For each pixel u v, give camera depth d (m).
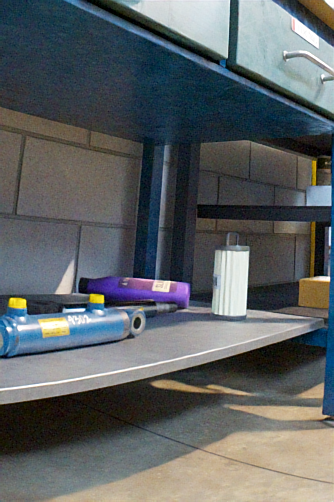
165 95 0.856
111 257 1.339
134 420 0.911
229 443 0.817
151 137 1.265
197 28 0.661
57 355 0.601
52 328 0.607
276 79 0.812
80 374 0.531
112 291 1.066
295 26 0.891
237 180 1.864
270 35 0.817
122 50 0.651
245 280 1.004
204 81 0.762
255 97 0.833
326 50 0.994
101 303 0.698
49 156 1.232
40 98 0.939
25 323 0.581
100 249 1.313
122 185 1.411
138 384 1.161
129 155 1.456
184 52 0.661
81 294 1.166
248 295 1.533
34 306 0.759
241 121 1.018
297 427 0.900
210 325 0.901
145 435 0.835
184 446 0.795
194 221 1.495
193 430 0.877
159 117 1.029
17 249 1.119
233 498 0.592
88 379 0.526
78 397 1.016
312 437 0.841
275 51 0.823
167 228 1.537
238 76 0.755
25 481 0.578
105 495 0.576
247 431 0.880
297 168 2.257
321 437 0.839
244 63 0.741
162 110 0.966
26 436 0.756
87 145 1.339
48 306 0.766
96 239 1.308
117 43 0.627
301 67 0.892
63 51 0.669
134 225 1.430
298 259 2.158
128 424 0.885
